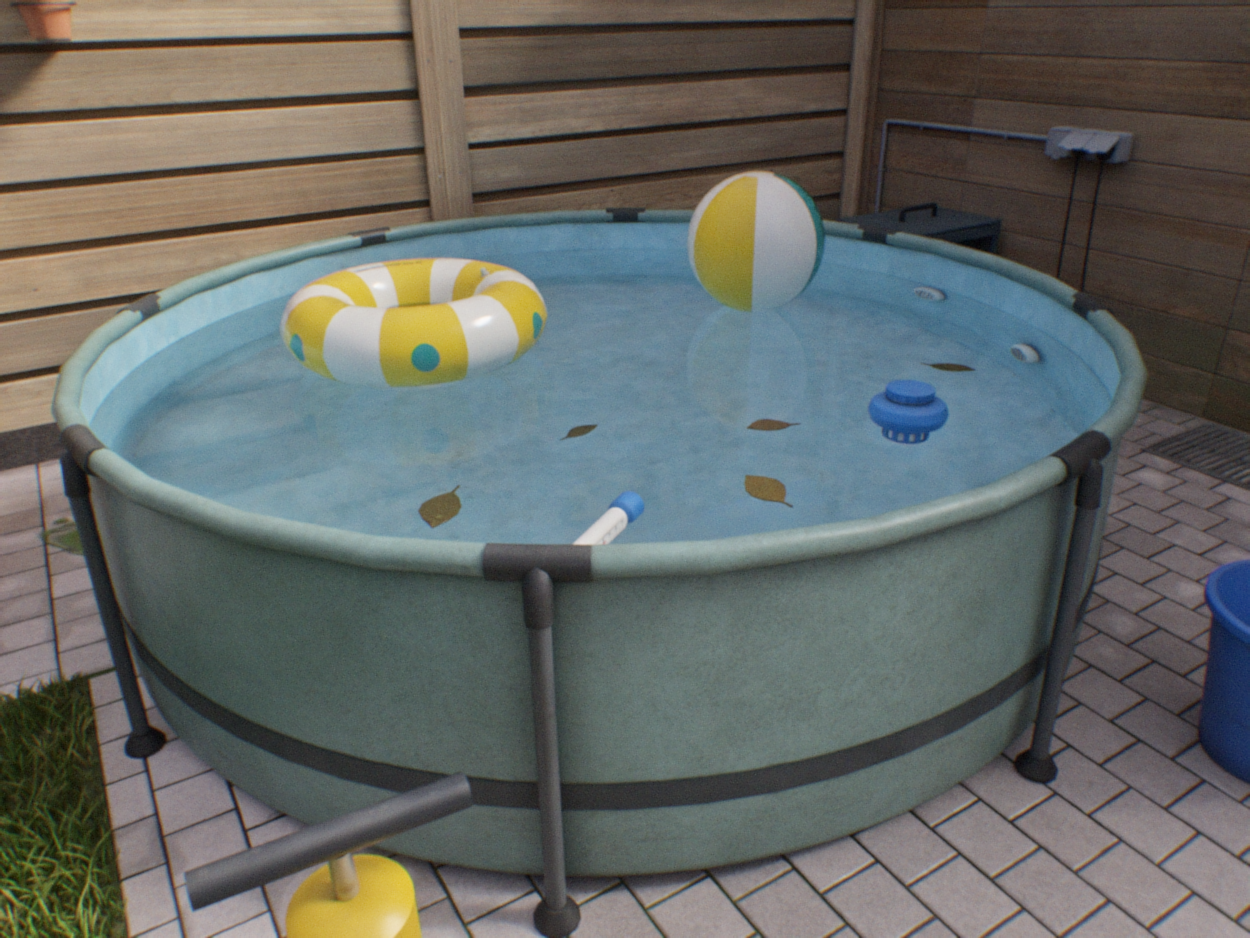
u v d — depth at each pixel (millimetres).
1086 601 1442
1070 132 2579
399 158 2479
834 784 1164
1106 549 1918
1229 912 1148
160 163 2195
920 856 1234
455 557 971
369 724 1116
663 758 1089
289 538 1017
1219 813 1289
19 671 1617
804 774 1138
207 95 2194
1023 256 2856
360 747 1136
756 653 1049
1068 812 1296
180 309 1970
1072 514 1245
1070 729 1444
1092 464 1161
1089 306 1720
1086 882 1197
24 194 2078
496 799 1118
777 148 3114
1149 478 2201
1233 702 1308
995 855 1233
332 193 2422
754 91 2984
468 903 1181
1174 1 2316
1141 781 1345
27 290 2149
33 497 2210
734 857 1178
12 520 2109
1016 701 1308
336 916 686
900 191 3203
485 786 1111
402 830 691
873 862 1232
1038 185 2756
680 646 1030
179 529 1135
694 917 1157
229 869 642
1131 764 1376
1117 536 1964
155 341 1892
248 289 2164
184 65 2147
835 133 3220
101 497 1295
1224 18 2230
